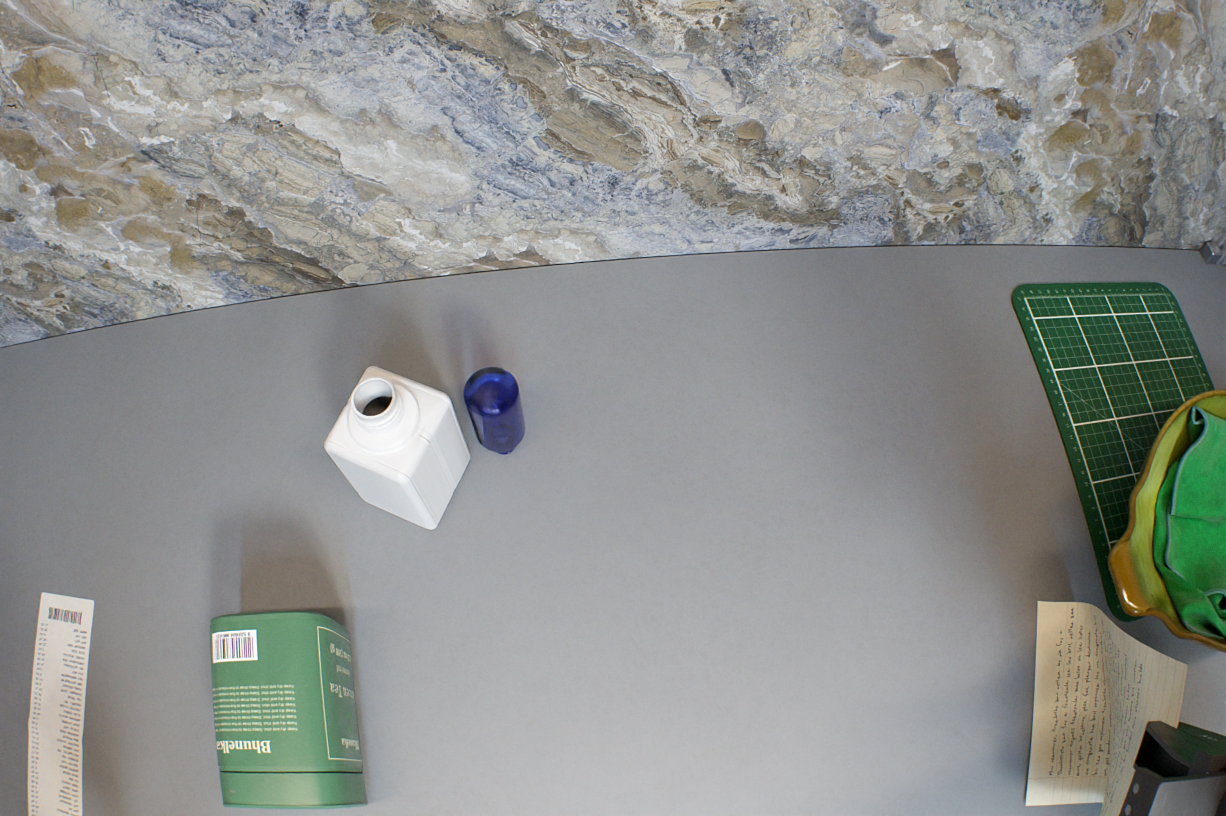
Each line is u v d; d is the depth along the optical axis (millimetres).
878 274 595
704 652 463
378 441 413
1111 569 401
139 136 394
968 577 485
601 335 561
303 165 452
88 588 458
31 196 406
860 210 564
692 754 434
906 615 474
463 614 469
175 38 338
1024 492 513
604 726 441
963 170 526
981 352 566
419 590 475
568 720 442
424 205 508
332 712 378
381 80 403
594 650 462
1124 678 362
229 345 551
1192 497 458
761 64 428
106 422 518
